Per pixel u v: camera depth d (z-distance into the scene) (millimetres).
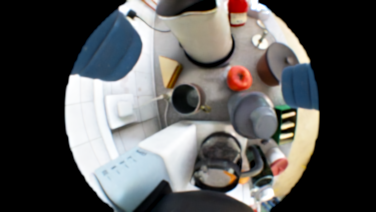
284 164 151
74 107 81
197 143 297
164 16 80
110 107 155
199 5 116
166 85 294
